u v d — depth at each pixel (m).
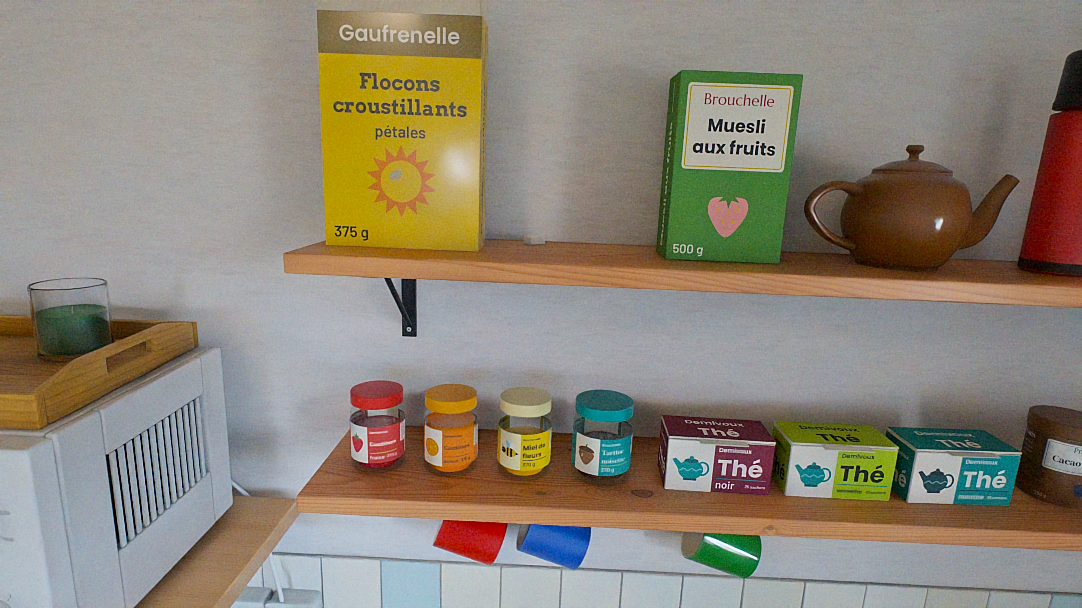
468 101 0.704
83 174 0.875
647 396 0.928
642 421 0.938
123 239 0.895
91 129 0.861
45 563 0.564
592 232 0.875
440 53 0.693
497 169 0.859
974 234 0.728
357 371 0.931
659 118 0.838
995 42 0.806
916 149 0.720
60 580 0.582
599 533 0.982
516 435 0.775
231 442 0.963
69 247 0.900
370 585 1.004
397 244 0.743
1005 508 0.772
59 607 0.582
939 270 0.738
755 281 0.663
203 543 0.828
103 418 0.628
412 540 0.994
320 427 0.953
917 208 0.681
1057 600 0.978
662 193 0.773
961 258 0.870
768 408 0.928
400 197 0.730
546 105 0.838
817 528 0.727
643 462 0.856
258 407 0.949
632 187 0.860
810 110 0.831
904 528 0.724
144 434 0.694
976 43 0.807
